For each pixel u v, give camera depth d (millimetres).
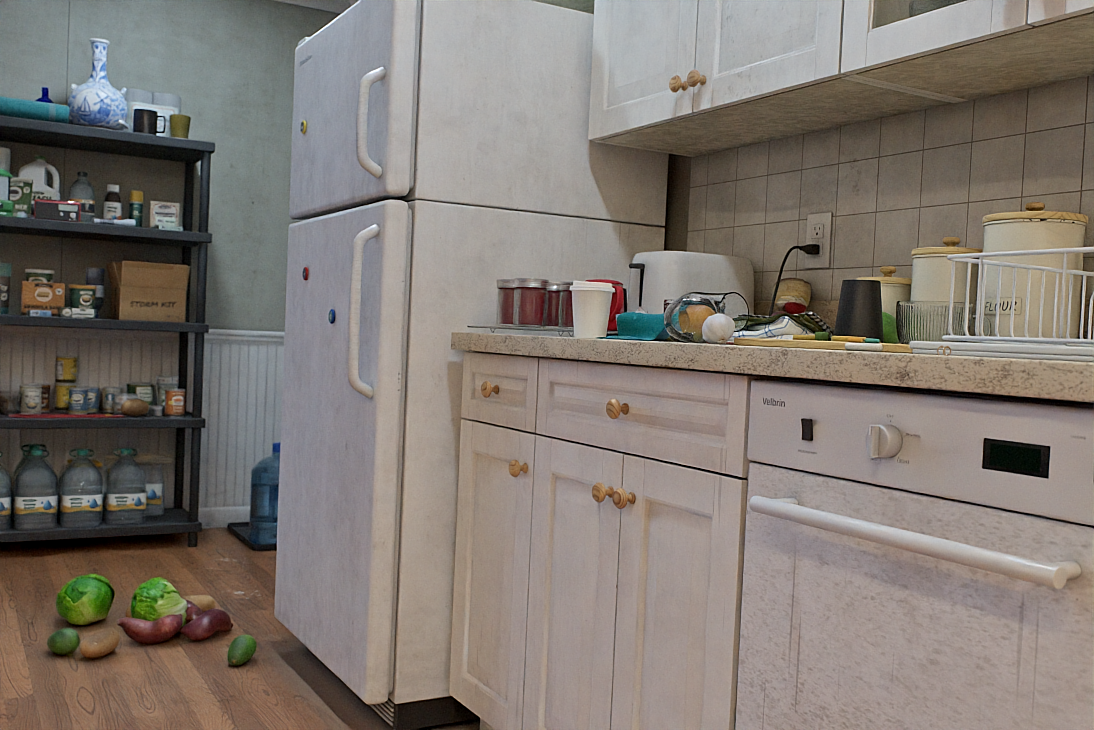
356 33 2435
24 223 3838
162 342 4482
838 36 1749
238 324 4642
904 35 1627
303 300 2753
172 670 2726
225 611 3300
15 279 4198
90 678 2638
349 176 2455
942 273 1728
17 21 4156
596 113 2405
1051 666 1066
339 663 2436
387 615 2293
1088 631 1033
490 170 2361
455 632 2307
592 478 1833
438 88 2289
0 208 3824
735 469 1501
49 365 4270
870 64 1686
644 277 2223
